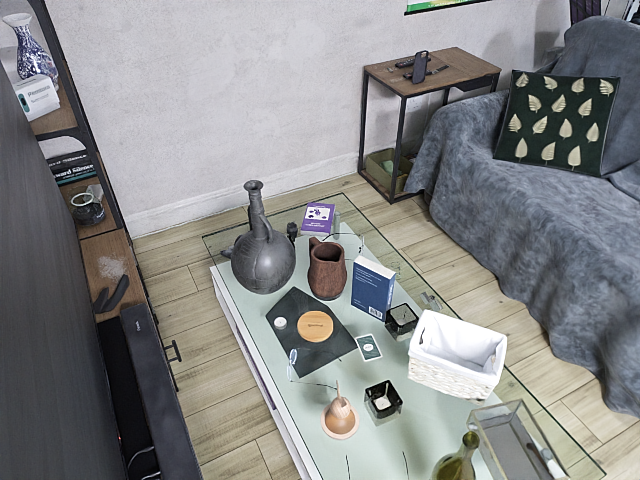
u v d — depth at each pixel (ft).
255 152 8.210
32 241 2.721
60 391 2.220
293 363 4.454
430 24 8.317
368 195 8.895
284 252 4.686
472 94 9.862
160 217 8.037
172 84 6.843
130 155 7.187
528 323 6.631
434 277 7.300
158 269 7.439
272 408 5.193
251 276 4.626
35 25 5.664
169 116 7.107
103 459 2.603
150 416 3.463
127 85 6.562
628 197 6.362
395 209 8.574
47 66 4.894
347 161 9.275
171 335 6.487
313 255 4.794
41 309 2.394
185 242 7.914
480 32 8.959
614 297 5.467
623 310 5.395
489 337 4.205
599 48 6.828
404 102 7.332
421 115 9.538
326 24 7.401
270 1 6.787
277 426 5.085
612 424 5.523
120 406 3.678
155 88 6.764
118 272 4.825
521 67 10.067
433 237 7.998
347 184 9.164
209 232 8.105
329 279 4.828
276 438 5.405
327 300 5.073
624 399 5.494
